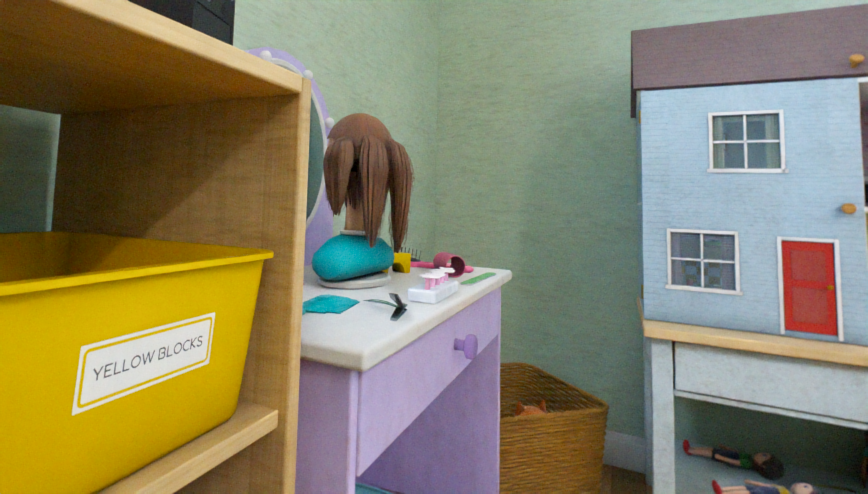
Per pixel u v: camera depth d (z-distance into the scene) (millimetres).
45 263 510
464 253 1757
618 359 1510
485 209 1737
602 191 1571
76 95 457
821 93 1051
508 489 1146
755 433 1346
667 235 1154
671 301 1141
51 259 513
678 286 1135
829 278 1020
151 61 332
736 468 1238
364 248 745
